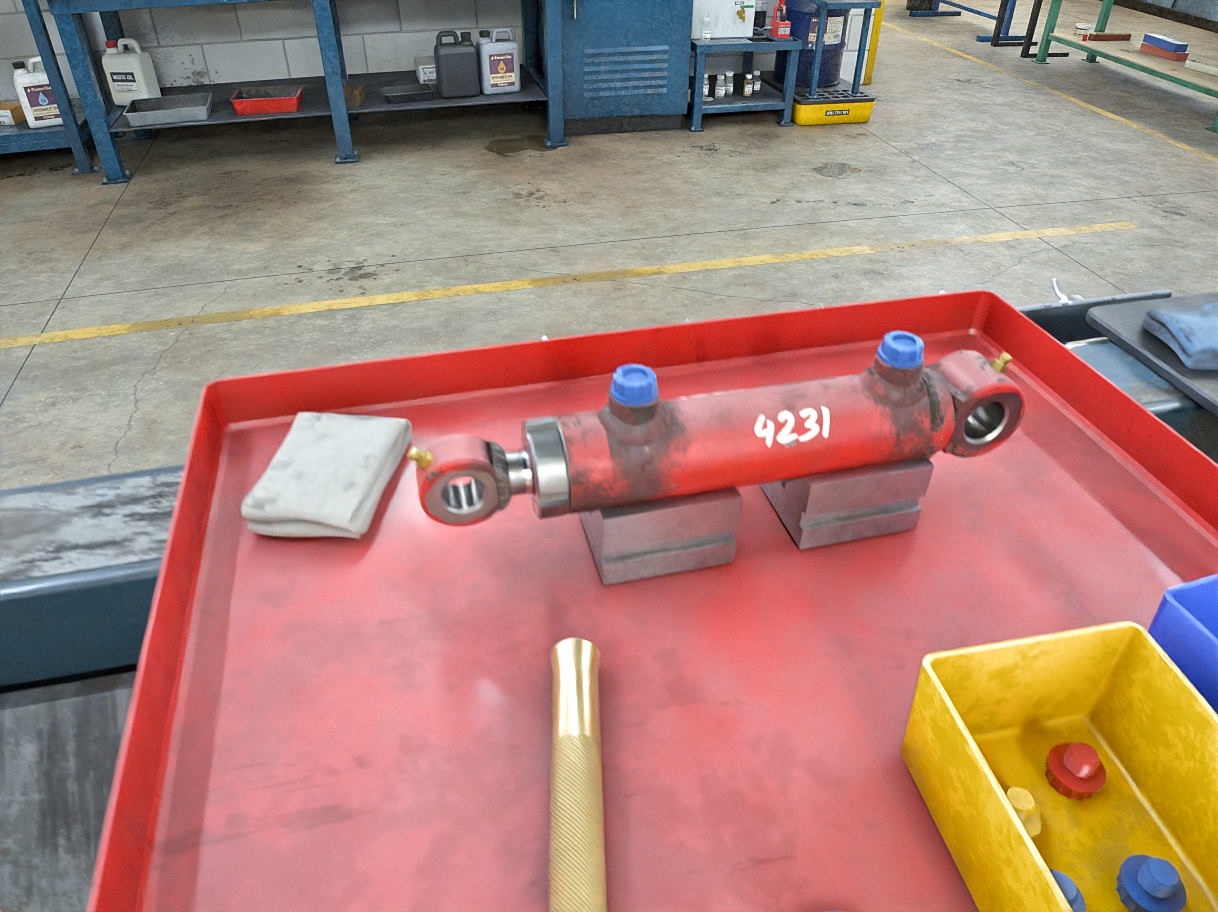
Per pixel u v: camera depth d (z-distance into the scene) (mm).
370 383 552
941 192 3685
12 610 439
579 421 410
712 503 423
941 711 314
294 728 369
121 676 479
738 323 597
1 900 430
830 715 378
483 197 3563
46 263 3036
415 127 4353
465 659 401
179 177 3756
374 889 314
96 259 3063
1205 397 579
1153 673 332
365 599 431
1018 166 3990
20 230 3282
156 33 4093
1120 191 3753
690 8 3983
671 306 2794
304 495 461
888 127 4453
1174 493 496
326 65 3653
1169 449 495
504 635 413
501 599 432
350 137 3858
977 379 447
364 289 2870
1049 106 4877
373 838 330
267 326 2665
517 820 337
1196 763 313
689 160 3969
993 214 3491
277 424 550
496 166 3876
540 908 309
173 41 4129
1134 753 344
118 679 477
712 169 3872
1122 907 304
